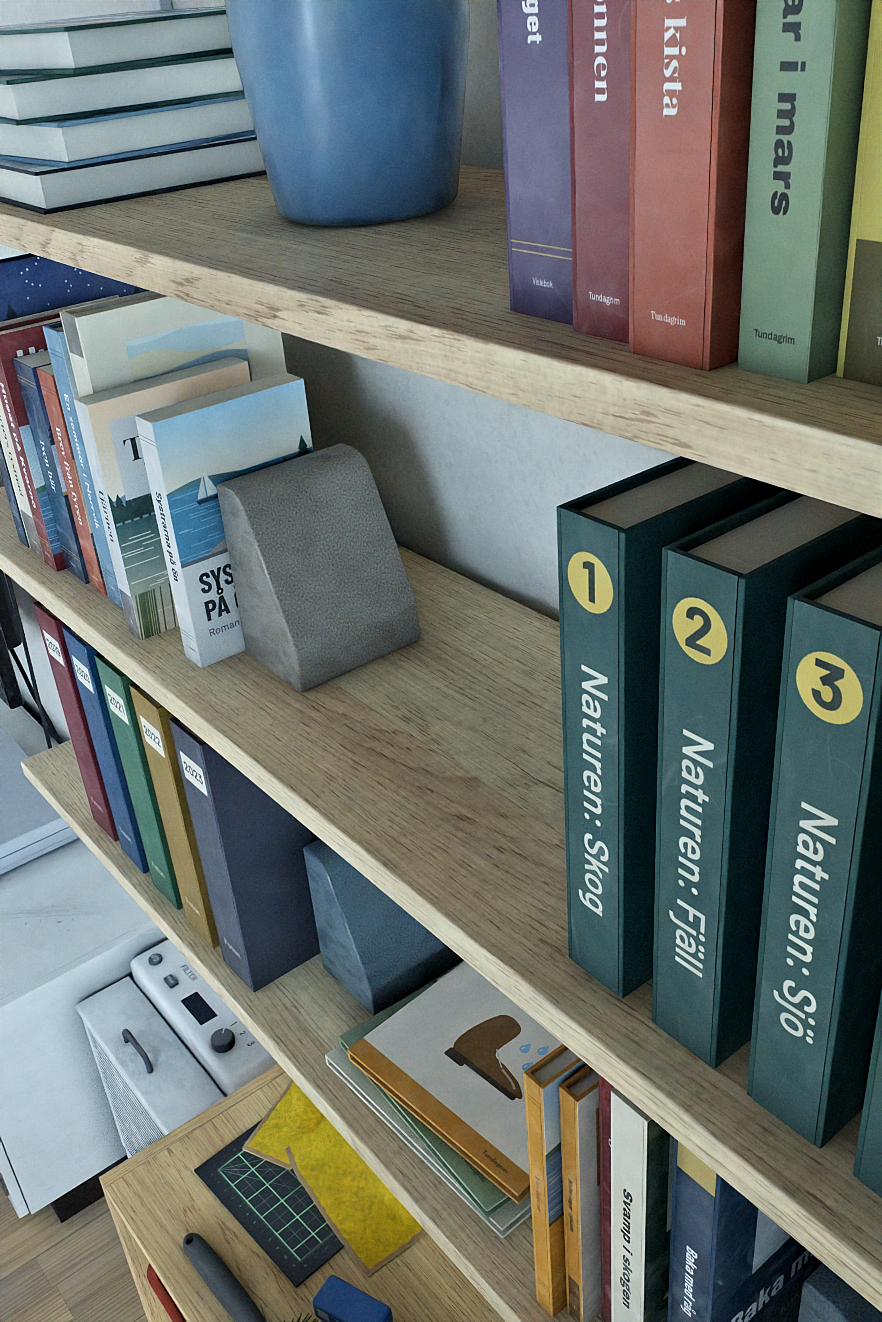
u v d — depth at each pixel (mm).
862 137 310
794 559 399
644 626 449
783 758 401
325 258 537
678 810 456
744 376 349
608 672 459
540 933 580
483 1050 857
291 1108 1273
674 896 479
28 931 1762
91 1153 1836
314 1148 1217
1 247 1510
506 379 401
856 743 373
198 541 790
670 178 340
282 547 770
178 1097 1541
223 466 782
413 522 978
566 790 513
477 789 684
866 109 306
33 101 694
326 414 1025
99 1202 1883
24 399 911
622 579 432
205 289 548
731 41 313
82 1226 1849
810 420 314
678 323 358
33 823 1894
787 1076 464
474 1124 804
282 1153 1226
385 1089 845
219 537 799
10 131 739
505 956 568
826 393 331
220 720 768
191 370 833
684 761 443
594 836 509
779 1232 614
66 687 1081
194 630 813
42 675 2171
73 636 1002
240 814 890
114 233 634
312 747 734
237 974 985
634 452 744
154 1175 1221
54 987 1678
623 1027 525
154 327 817
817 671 375
